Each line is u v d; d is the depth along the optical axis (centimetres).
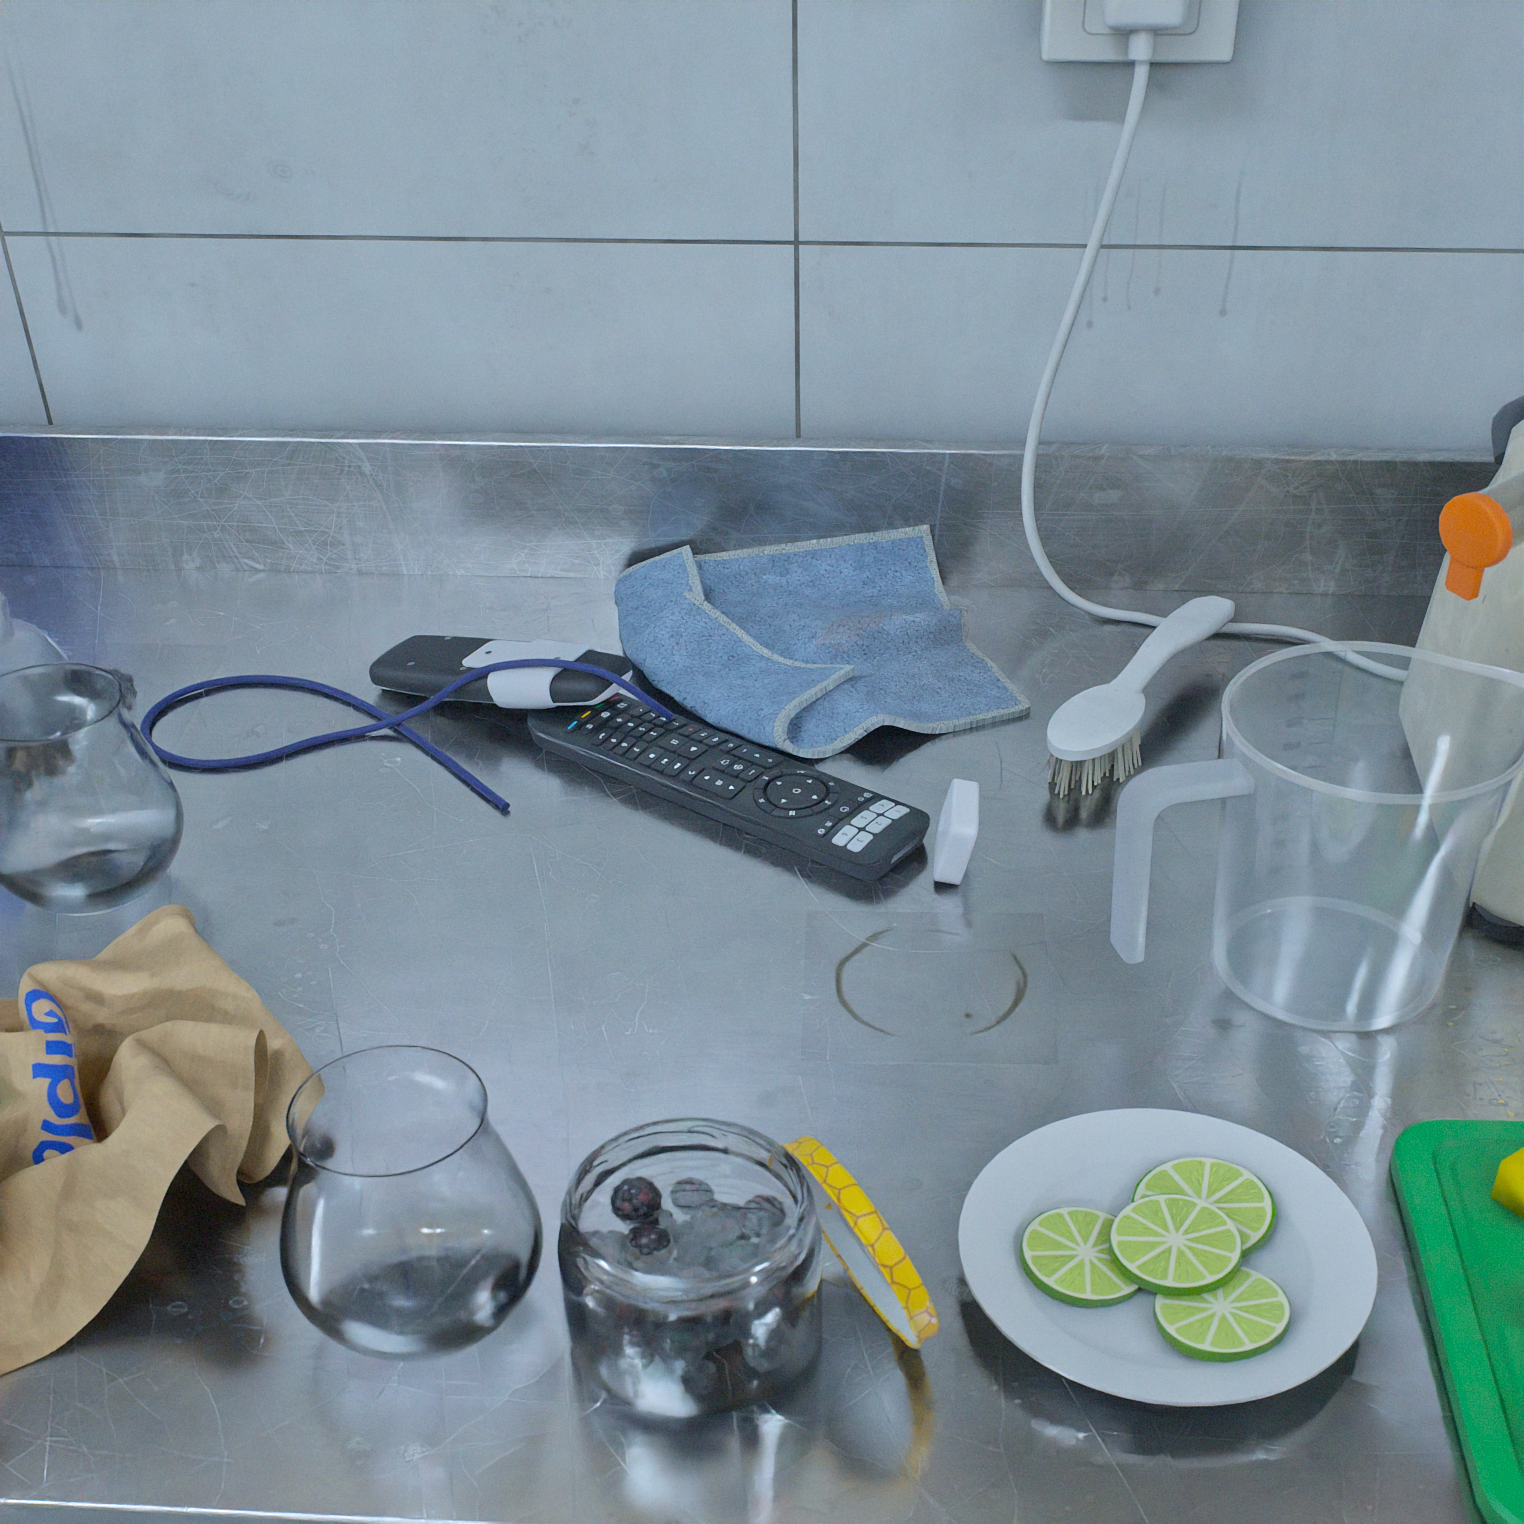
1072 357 110.2
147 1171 72.3
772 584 115.5
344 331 112.1
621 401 113.7
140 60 103.5
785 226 106.7
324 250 109.2
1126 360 110.1
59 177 107.6
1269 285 107.0
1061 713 99.7
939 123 102.8
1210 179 103.7
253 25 102.0
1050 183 104.3
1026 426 113.0
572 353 112.0
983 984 88.5
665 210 106.6
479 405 114.4
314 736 104.0
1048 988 88.3
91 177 107.5
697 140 104.2
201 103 104.6
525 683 102.4
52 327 113.0
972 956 90.0
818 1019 86.8
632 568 115.6
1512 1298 72.7
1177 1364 71.1
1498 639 87.5
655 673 106.7
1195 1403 68.6
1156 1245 74.4
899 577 115.2
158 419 116.2
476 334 111.7
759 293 109.1
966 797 93.6
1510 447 89.3
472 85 103.2
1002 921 92.0
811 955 90.2
